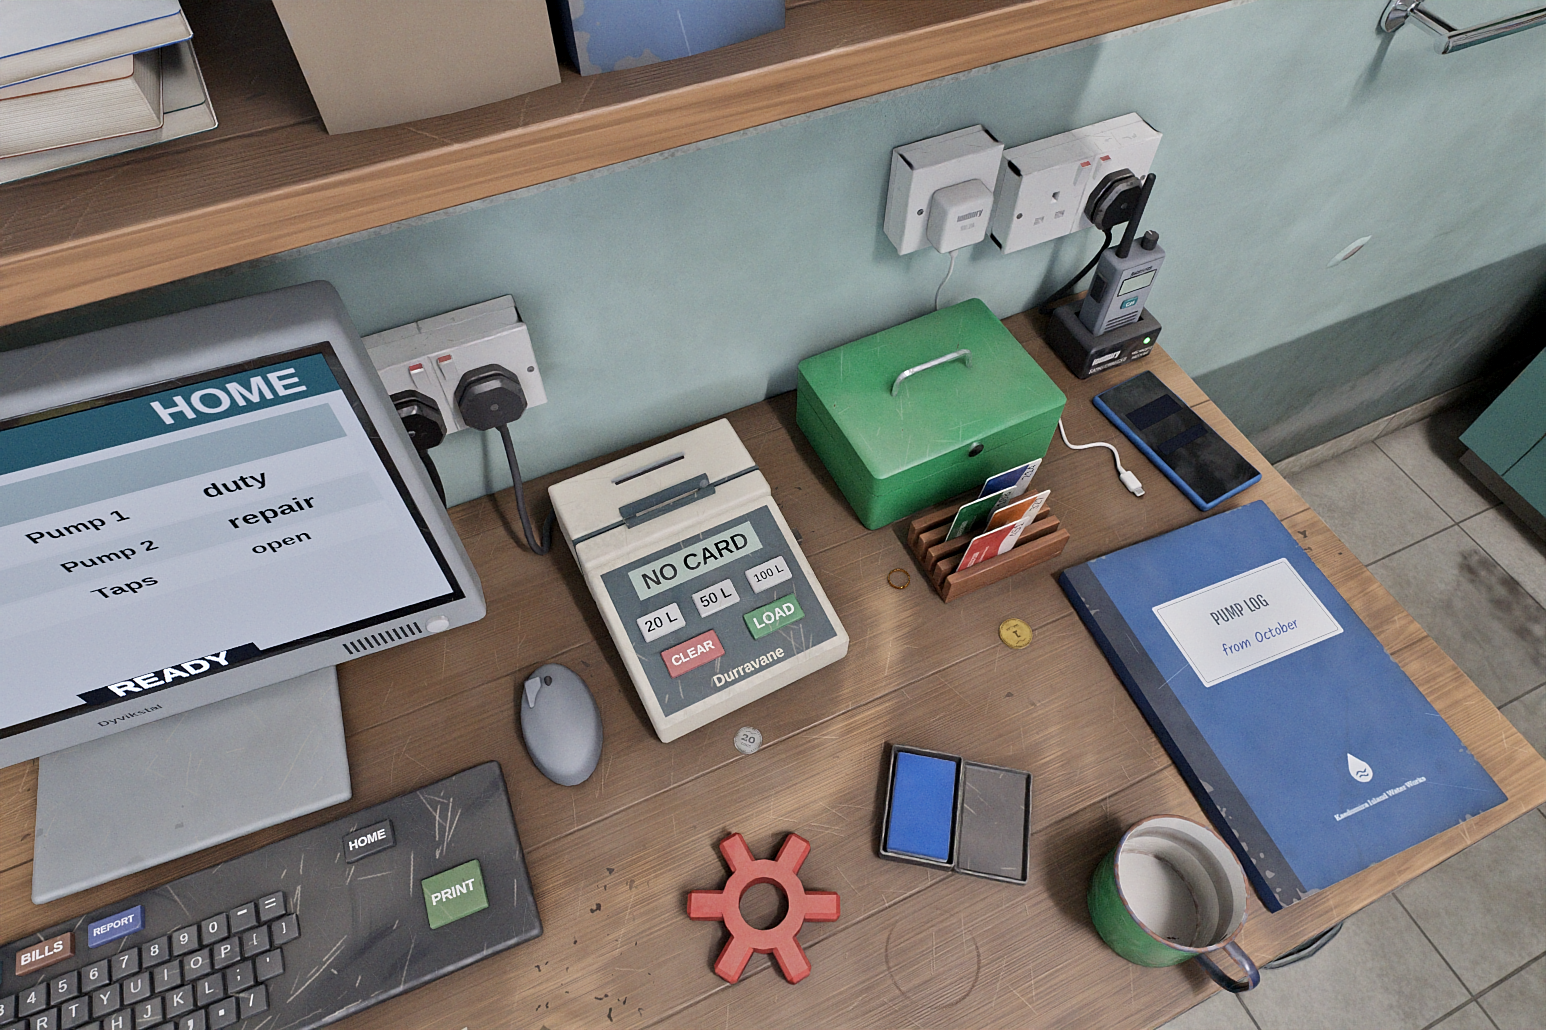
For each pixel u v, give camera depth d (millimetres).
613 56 319
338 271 656
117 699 646
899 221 814
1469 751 745
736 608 776
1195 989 664
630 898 694
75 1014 630
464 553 699
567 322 778
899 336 897
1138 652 790
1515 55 1070
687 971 667
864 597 836
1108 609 812
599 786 740
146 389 465
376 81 292
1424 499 1824
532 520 878
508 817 711
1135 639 796
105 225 276
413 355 691
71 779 724
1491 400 1967
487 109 310
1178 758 747
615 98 314
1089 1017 654
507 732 764
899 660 803
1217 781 729
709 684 748
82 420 465
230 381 478
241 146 298
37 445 467
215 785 723
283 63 323
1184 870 700
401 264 672
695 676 750
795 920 670
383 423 540
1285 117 977
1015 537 803
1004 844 715
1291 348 1414
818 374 869
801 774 747
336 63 285
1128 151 847
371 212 304
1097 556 863
